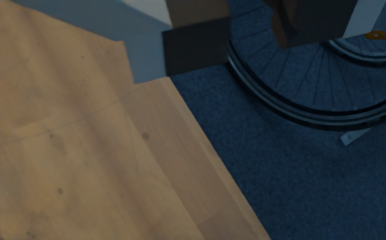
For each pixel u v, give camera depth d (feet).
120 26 0.254
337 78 6.519
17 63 1.365
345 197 5.740
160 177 1.429
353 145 6.151
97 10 0.236
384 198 6.041
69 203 1.278
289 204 5.322
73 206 1.279
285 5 0.296
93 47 1.500
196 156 1.513
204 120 5.251
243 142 5.370
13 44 1.382
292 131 5.763
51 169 1.292
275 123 5.690
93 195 1.316
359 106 6.503
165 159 1.460
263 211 5.132
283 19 0.311
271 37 6.240
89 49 1.491
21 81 1.350
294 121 5.403
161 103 1.532
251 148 5.388
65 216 1.259
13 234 1.181
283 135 5.674
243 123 5.475
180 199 1.430
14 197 1.218
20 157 1.266
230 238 1.453
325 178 5.711
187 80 5.359
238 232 1.473
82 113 1.397
